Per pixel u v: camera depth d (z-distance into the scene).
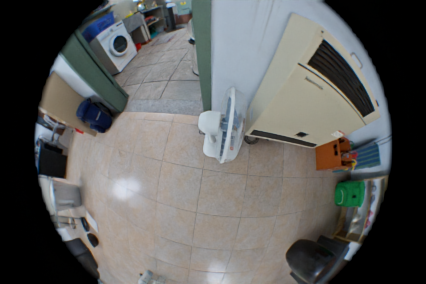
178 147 0.738
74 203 0.359
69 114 0.323
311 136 0.429
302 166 0.702
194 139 0.755
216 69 0.379
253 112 0.480
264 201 0.637
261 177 0.685
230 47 0.268
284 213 0.600
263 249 0.513
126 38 0.754
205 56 0.313
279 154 0.731
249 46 0.248
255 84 0.418
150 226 0.563
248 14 0.135
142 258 0.439
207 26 0.192
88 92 0.428
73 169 0.607
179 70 0.974
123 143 0.739
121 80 0.998
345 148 0.511
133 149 0.727
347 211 0.415
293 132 0.447
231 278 0.413
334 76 0.108
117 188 0.628
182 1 0.990
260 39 0.210
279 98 0.270
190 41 0.591
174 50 1.140
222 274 0.436
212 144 0.705
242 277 0.411
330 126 0.287
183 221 0.595
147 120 0.798
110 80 0.572
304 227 0.537
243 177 0.687
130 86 0.939
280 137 0.541
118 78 1.025
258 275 0.404
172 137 0.758
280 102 0.285
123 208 0.583
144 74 0.988
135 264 0.388
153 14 1.030
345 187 0.454
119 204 0.588
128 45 0.885
